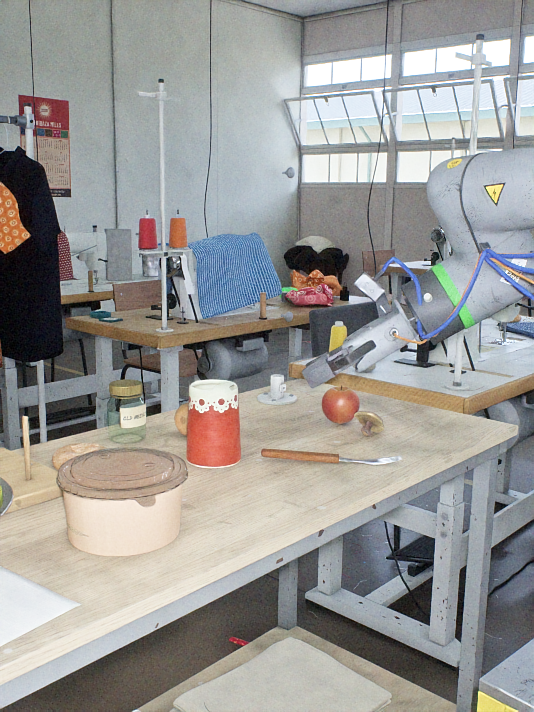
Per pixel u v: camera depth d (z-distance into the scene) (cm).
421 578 240.0
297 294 322.4
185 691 156.9
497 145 675.5
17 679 70.5
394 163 747.6
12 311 279.4
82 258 388.7
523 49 649.4
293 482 111.9
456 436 134.4
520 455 371.2
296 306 325.0
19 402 348.7
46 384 357.7
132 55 651.9
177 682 195.4
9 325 282.1
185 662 203.7
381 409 150.9
